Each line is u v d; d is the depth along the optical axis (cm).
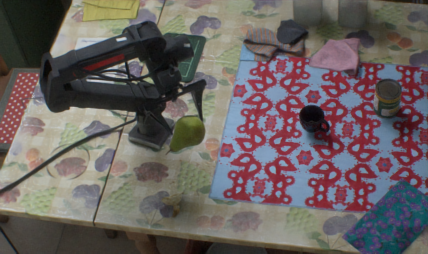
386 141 184.5
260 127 191.2
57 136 196.4
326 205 175.1
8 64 290.1
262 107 195.2
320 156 183.8
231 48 209.4
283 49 206.0
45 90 166.3
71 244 261.8
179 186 182.7
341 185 178.0
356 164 181.3
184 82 203.4
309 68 201.9
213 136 191.1
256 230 173.0
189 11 220.5
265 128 190.9
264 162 184.5
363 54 203.2
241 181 181.7
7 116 237.9
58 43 218.2
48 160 190.8
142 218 178.1
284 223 173.4
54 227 266.9
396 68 198.8
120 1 225.5
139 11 222.8
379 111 187.3
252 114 194.1
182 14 220.0
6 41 277.0
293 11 216.2
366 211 172.9
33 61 293.1
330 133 187.8
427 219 168.9
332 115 191.3
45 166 190.7
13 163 192.4
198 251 248.8
